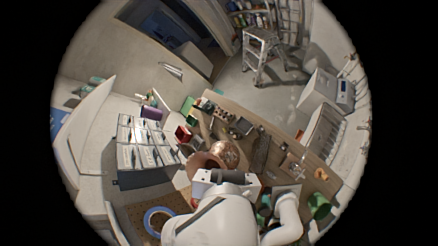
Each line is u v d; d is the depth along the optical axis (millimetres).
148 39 635
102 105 403
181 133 769
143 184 240
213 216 56
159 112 658
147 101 893
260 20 769
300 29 523
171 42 2820
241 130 500
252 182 126
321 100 439
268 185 355
